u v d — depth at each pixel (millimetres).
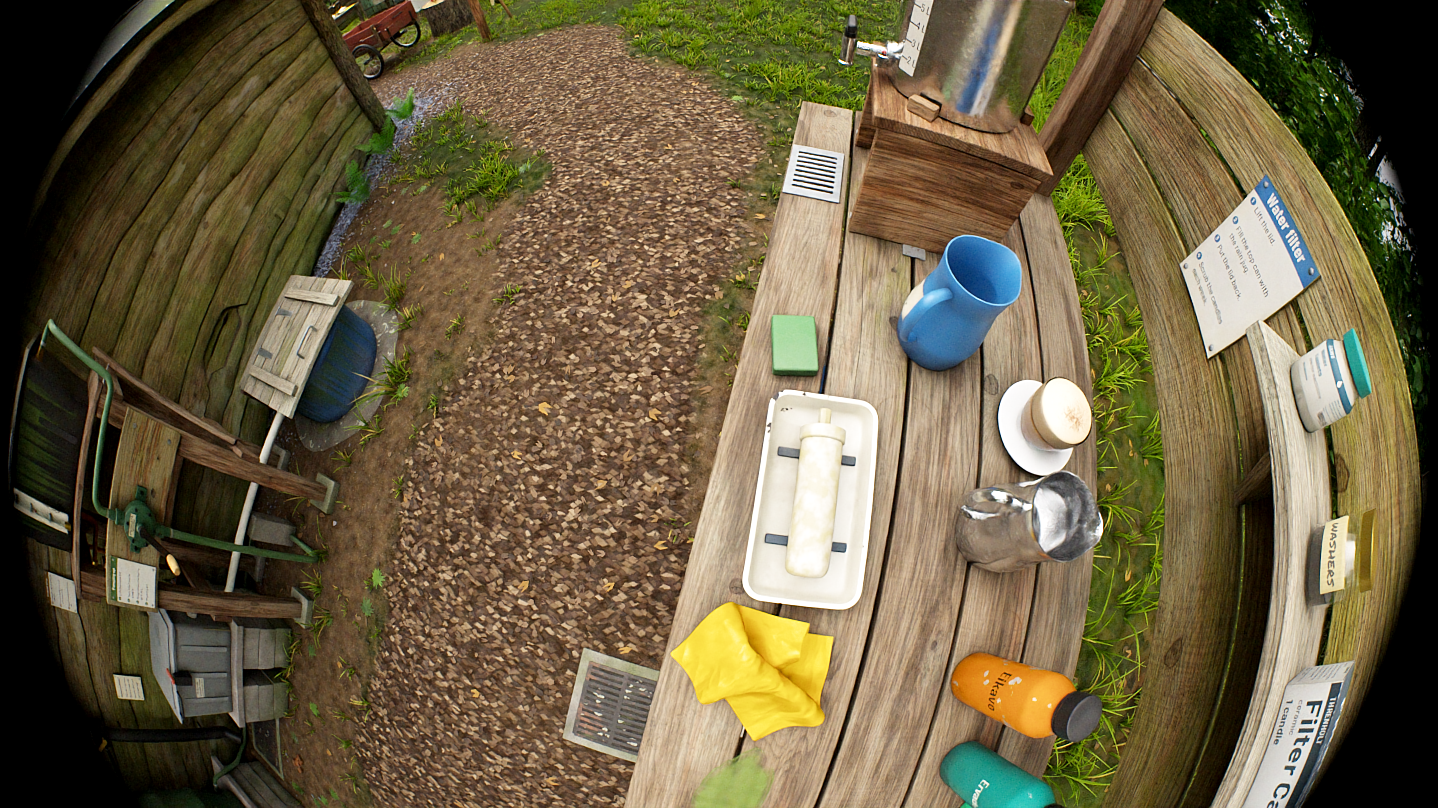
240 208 1113
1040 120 1875
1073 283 640
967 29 324
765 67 2127
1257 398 216
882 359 592
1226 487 248
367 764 928
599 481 1343
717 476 543
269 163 1239
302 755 876
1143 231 428
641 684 1117
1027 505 363
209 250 962
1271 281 184
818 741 419
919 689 435
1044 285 637
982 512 443
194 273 890
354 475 1361
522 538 1284
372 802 853
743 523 521
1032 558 367
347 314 1386
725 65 2201
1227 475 250
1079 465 523
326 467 1374
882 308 621
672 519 1288
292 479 1116
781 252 661
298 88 1264
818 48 2304
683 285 1591
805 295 631
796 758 412
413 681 1092
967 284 537
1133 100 386
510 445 1393
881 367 588
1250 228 205
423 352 1540
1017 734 392
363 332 1479
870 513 491
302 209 1590
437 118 2155
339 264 1778
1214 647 191
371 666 1097
